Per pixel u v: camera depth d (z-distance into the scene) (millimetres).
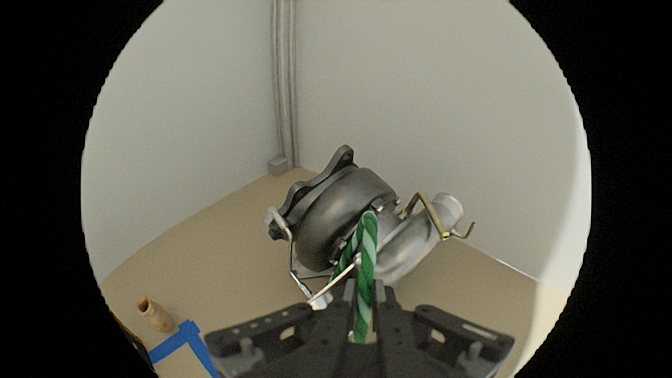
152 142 293
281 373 53
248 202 466
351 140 450
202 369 178
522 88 201
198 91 330
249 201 469
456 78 265
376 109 379
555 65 122
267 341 78
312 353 57
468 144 301
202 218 416
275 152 560
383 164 427
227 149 440
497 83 226
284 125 501
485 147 284
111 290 209
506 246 319
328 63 391
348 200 230
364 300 135
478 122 275
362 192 235
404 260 195
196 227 393
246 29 339
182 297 265
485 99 251
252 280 313
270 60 424
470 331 67
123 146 241
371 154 435
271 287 306
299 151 574
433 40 254
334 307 103
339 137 466
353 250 241
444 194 242
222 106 387
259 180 538
